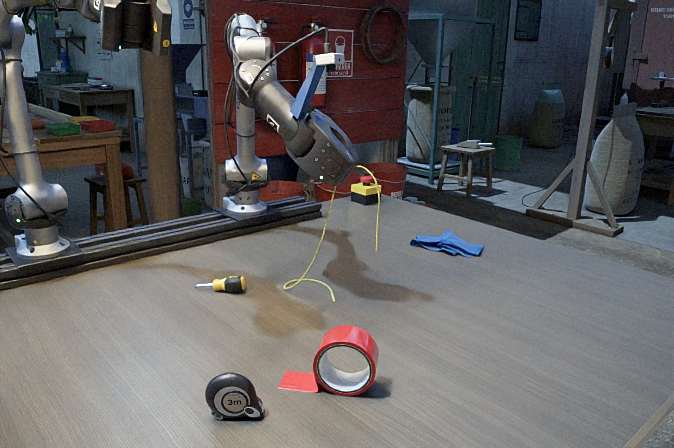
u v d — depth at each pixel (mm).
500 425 707
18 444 651
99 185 3388
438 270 1210
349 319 985
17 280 1081
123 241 1236
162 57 2301
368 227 1493
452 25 5197
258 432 689
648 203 4892
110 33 732
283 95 978
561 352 883
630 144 4288
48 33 16508
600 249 3718
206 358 852
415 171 5745
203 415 718
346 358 860
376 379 806
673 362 853
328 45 891
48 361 830
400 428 701
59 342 885
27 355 844
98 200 4674
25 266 1075
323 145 943
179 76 4838
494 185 5433
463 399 761
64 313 982
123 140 6712
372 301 1056
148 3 795
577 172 4132
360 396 765
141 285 1107
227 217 1456
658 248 3749
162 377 799
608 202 4437
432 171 5369
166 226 1348
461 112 7207
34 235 1110
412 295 1085
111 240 1264
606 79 9949
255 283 1127
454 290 1110
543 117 7486
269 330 941
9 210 1069
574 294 1098
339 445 668
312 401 753
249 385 700
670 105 6856
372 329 951
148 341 897
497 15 7231
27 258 1105
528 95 8235
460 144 5031
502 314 1011
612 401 756
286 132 969
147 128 2393
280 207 1519
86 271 1169
